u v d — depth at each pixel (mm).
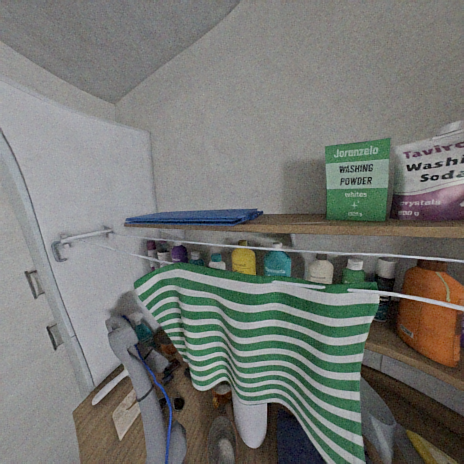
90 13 521
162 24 542
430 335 288
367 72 387
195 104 681
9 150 391
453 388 443
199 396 530
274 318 179
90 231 591
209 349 230
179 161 785
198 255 672
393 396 497
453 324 272
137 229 803
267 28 477
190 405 501
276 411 469
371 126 406
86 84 767
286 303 171
